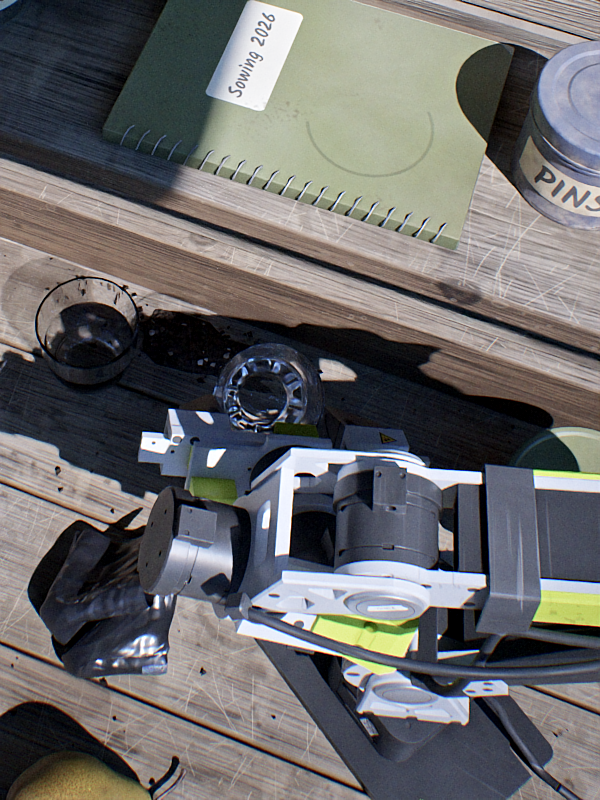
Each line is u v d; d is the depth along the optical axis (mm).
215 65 773
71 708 967
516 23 809
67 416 1102
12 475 1069
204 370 1129
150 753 951
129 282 1180
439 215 717
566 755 962
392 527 701
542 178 716
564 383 1045
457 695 833
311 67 776
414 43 790
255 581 735
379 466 713
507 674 696
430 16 821
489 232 727
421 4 824
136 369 1130
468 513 714
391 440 910
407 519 705
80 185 1144
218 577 752
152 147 740
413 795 931
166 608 989
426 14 829
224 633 1003
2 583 1018
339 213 728
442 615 833
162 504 779
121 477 1072
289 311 1114
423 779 937
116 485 1068
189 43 782
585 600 681
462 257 716
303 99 761
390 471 711
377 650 758
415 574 689
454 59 784
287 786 942
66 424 1098
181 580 749
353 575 692
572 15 787
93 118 761
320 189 724
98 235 1132
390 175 732
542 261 717
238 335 1154
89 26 803
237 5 802
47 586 1018
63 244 1167
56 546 1037
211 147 738
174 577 744
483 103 765
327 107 758
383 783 935
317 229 723
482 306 712
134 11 812
